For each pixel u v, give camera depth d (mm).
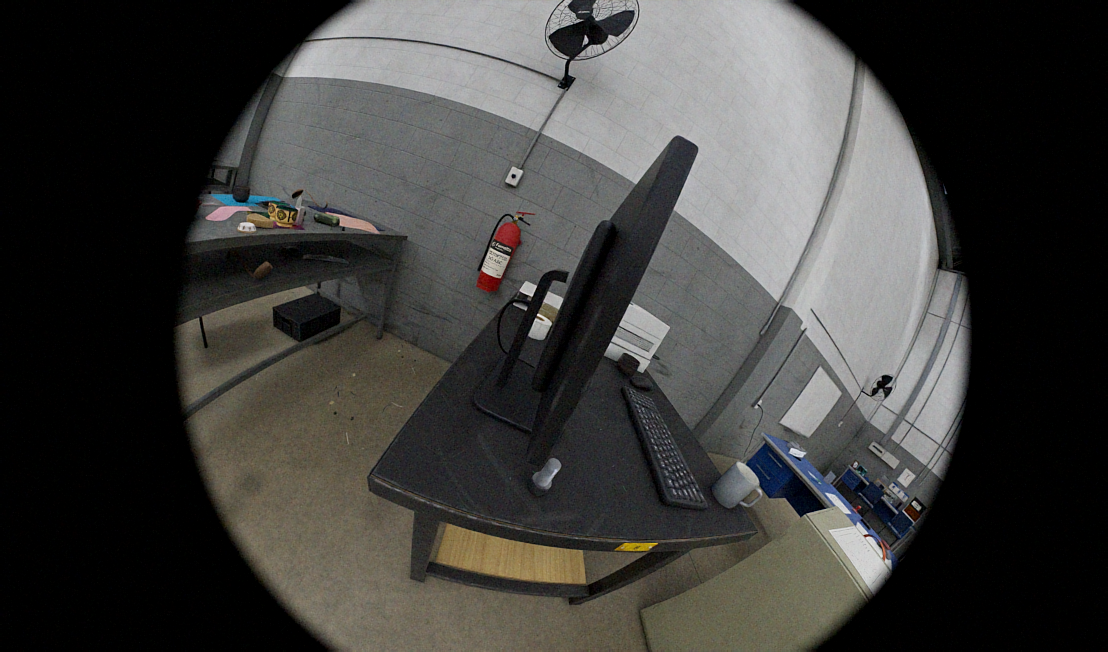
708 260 1614
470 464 281
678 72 1067
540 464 210
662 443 529
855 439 3241
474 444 315
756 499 391
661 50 992
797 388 2258
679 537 300
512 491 275
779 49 861
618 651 466
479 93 1073
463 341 1700
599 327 166
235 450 348
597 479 365
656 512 340
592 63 1041
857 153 1095
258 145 766
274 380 693
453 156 1225
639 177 1374
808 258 1594
